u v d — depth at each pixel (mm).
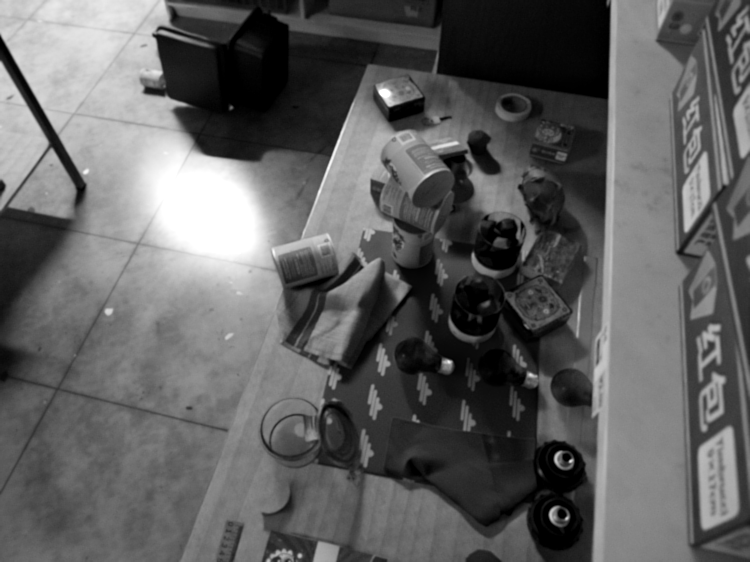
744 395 322
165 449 1797
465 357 997
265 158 2455
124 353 1975
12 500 1718
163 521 1683
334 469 899
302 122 2569
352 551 827
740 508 303
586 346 1004
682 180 483
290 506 870
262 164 2436
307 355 1001
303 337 1016
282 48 2497
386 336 1020
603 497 368
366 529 851
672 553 349
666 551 350
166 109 2628
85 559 1630
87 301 2088
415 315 1042
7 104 2666
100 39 2918
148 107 2638
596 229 1141
